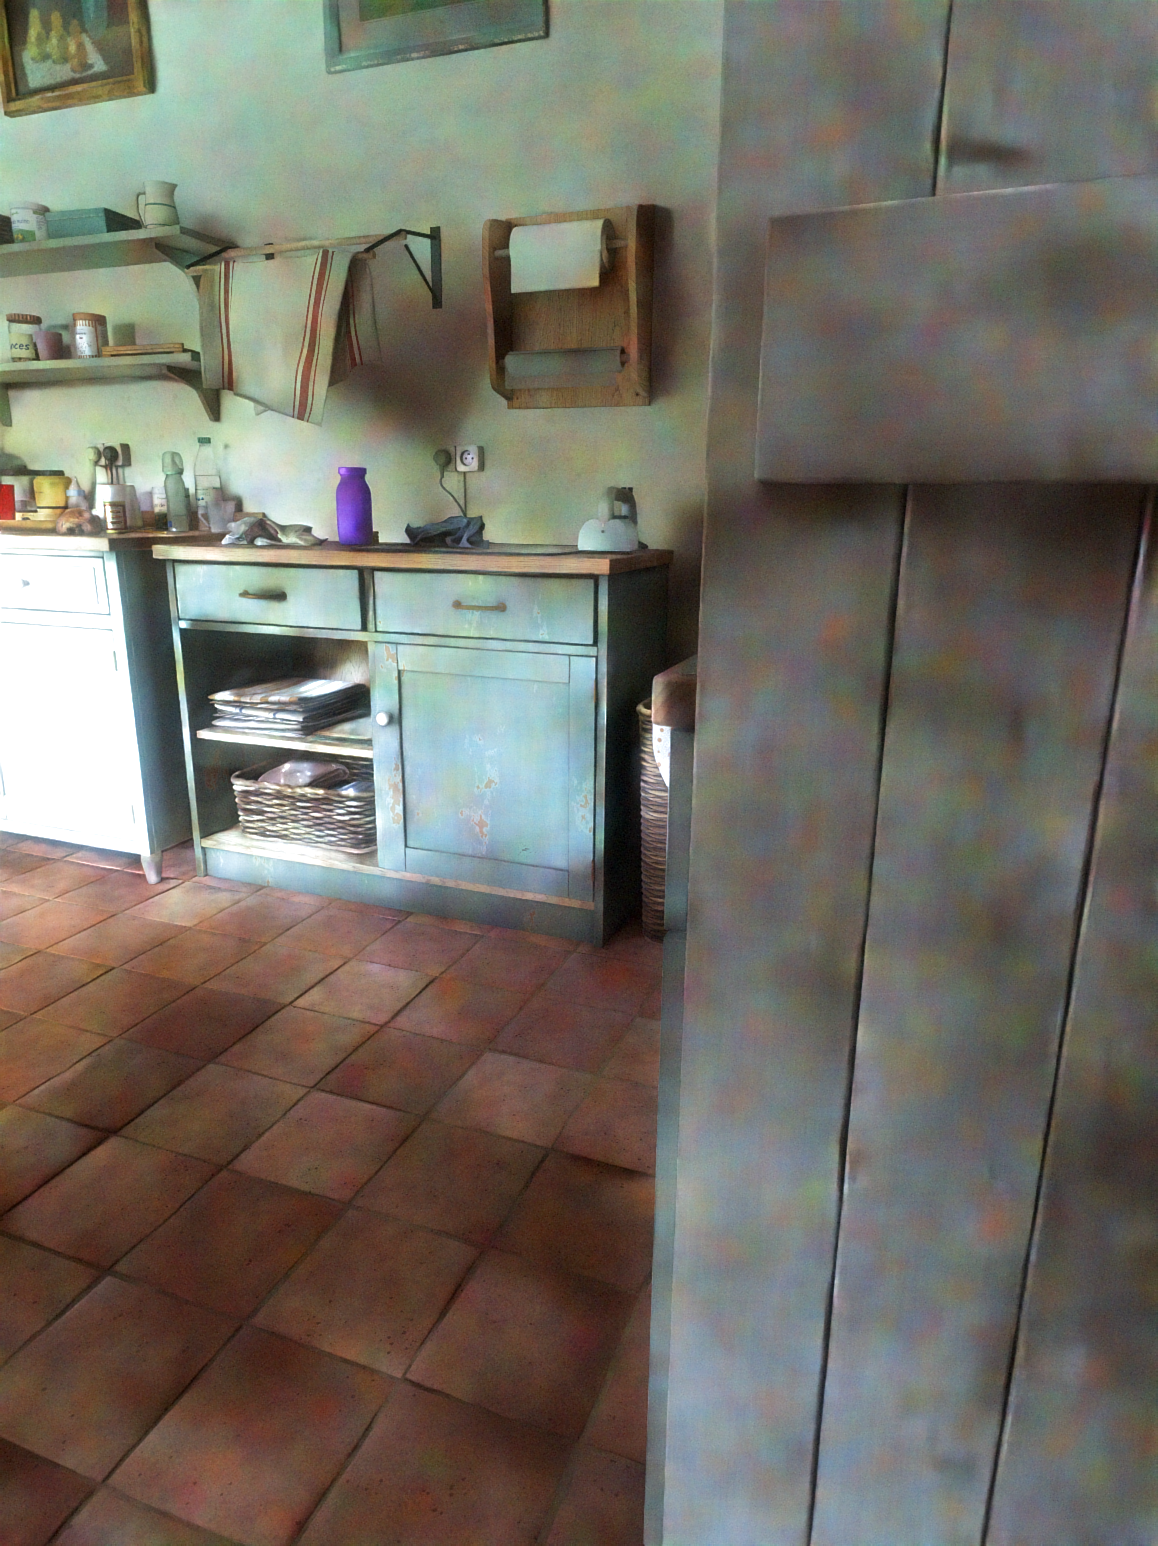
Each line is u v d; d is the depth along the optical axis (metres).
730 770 0.497
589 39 2.216
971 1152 0.493
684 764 0.664
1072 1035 0.459
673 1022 0.716
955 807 0.456
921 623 0.443
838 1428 0.565
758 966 0.517
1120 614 0.410
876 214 0.394
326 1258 1.312
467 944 2.246
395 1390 1.123
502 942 2.258
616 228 2.281
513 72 2.292
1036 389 0.386
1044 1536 0.527
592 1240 1.349
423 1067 1.756
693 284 2.263
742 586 0.472
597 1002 1.992
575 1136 1.569
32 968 2.111
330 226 2.549
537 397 2.446
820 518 0.450
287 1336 1.192
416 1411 1.092
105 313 2.866
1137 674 0.413
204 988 2.032
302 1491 1.004
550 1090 1.692
